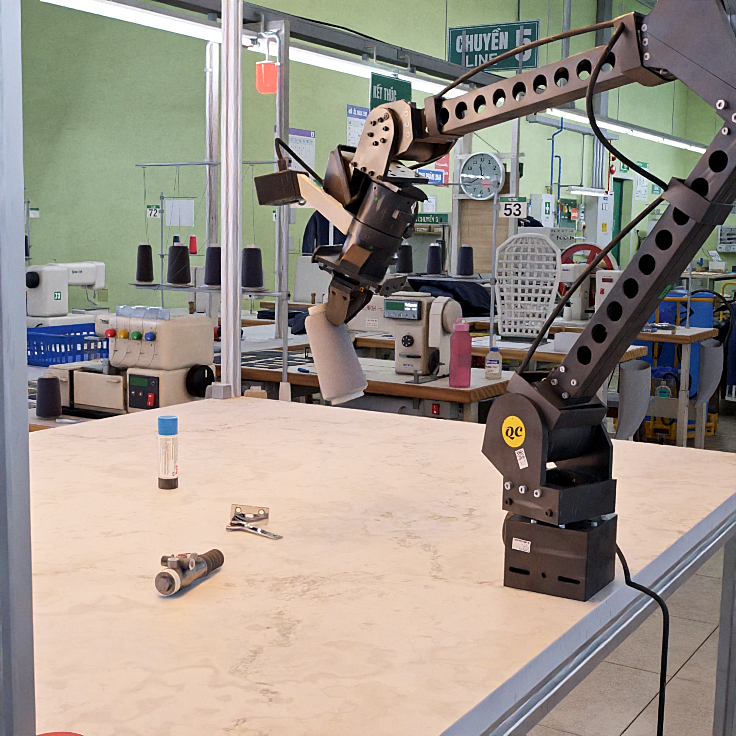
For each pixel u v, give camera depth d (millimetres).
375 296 3856
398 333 3808
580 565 1021
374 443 1769
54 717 762
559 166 14401
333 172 1269
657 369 6395
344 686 824
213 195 5060
